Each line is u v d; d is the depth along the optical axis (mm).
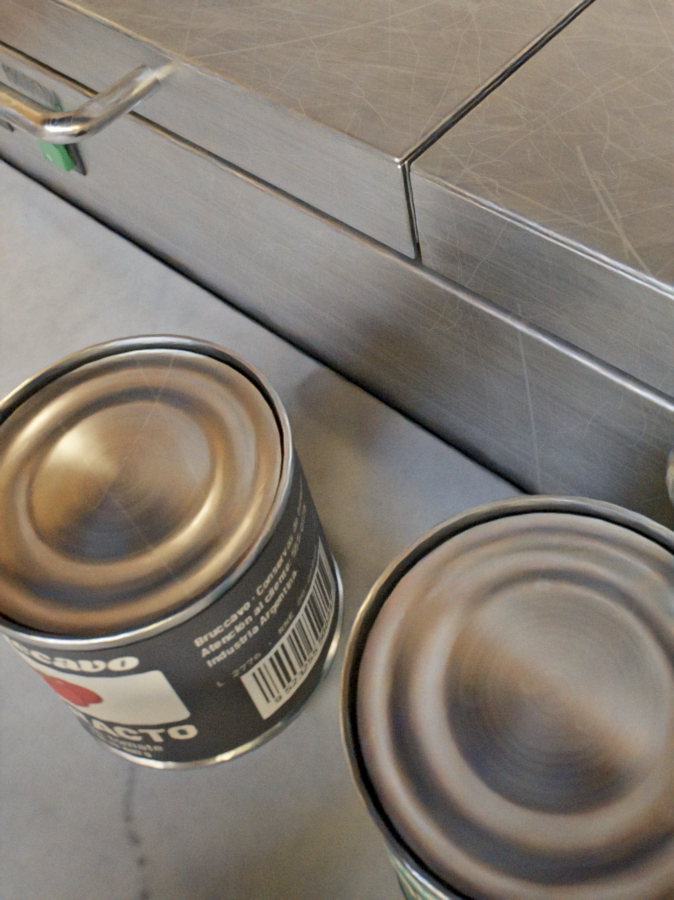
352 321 399
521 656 249
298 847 312
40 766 338
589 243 278
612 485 344
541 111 319
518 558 266
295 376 437
